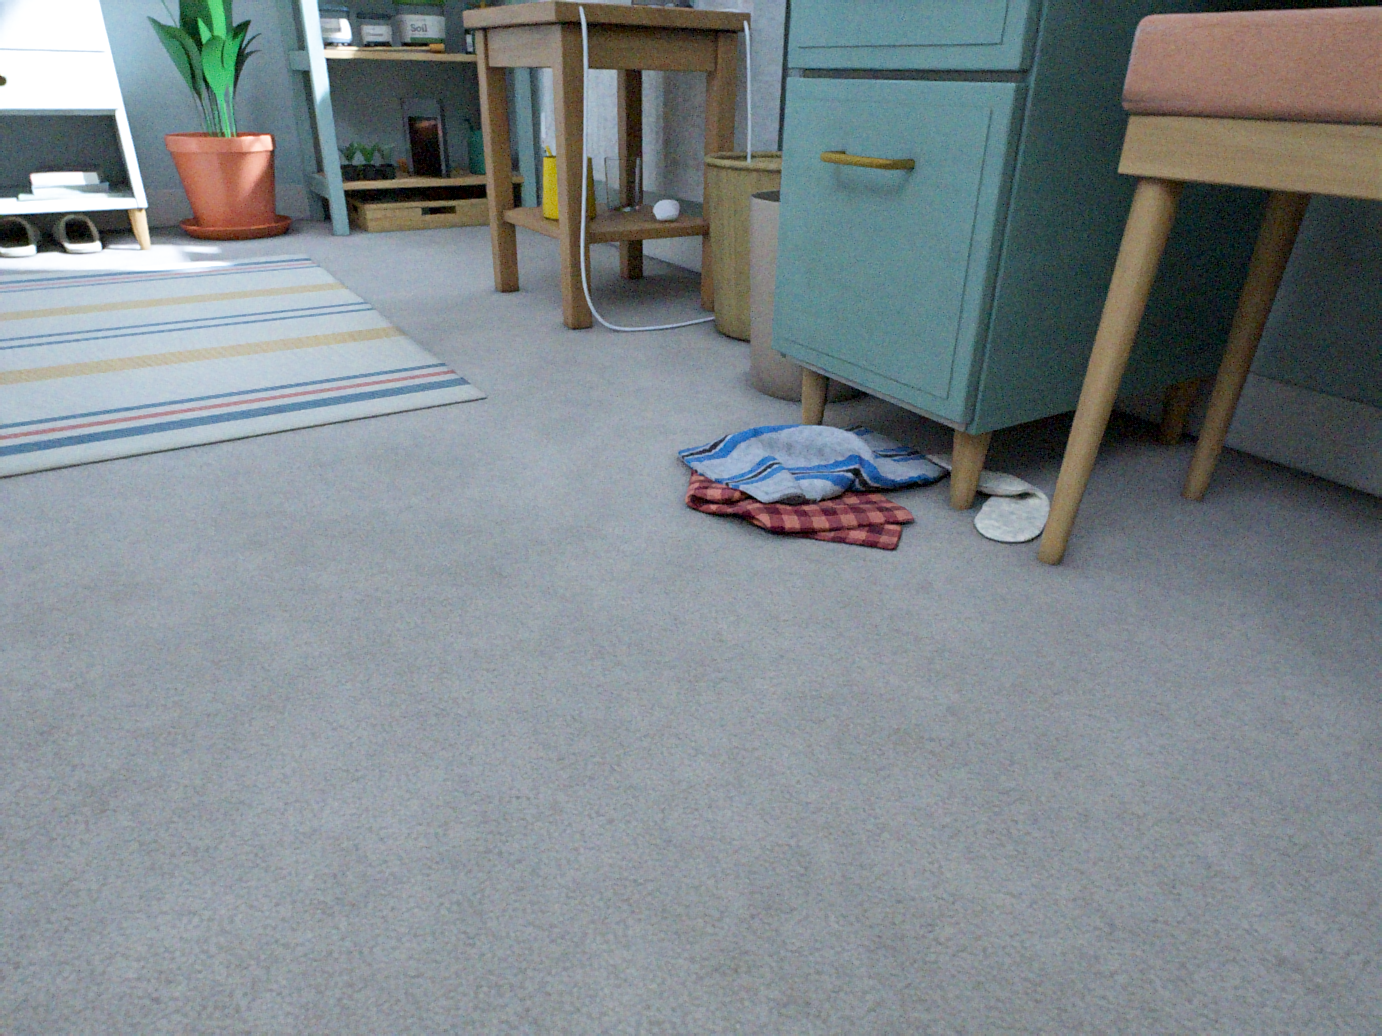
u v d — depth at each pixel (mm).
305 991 437
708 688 659
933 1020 430
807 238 983
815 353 1018
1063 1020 431
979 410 861
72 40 1910
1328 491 1005
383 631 718
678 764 586
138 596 757
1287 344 1044
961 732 621
